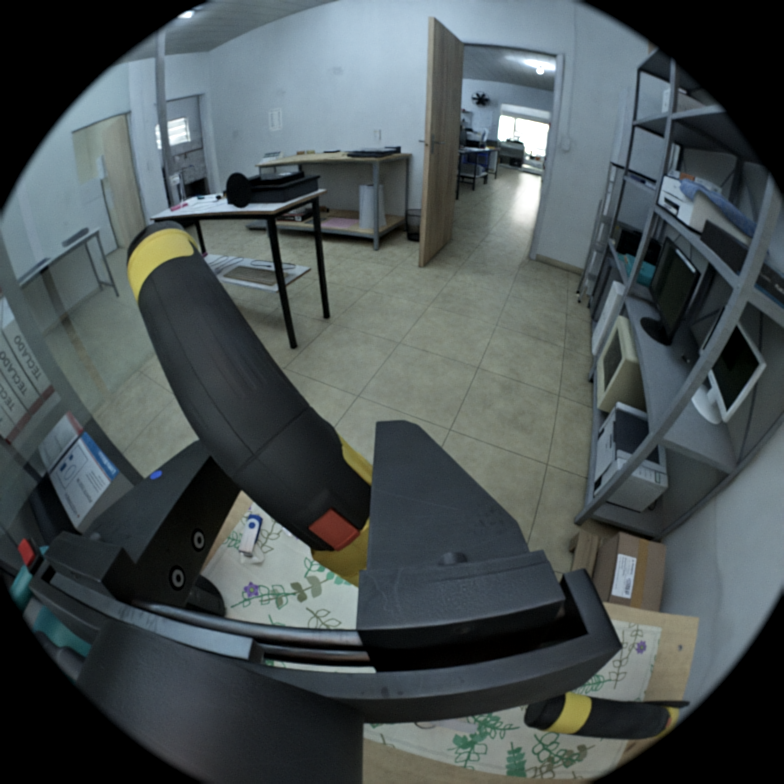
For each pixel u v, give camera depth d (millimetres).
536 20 1182
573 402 1567
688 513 802
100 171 2642
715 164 783
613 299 1437
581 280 2257
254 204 1344
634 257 1439
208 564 334
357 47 1903
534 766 159
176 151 4342
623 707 127
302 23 1736
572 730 125
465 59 3874
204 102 2654
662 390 838
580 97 1592
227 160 3368
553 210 2442
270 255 2808
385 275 2450
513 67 3841
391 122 2450
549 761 160
